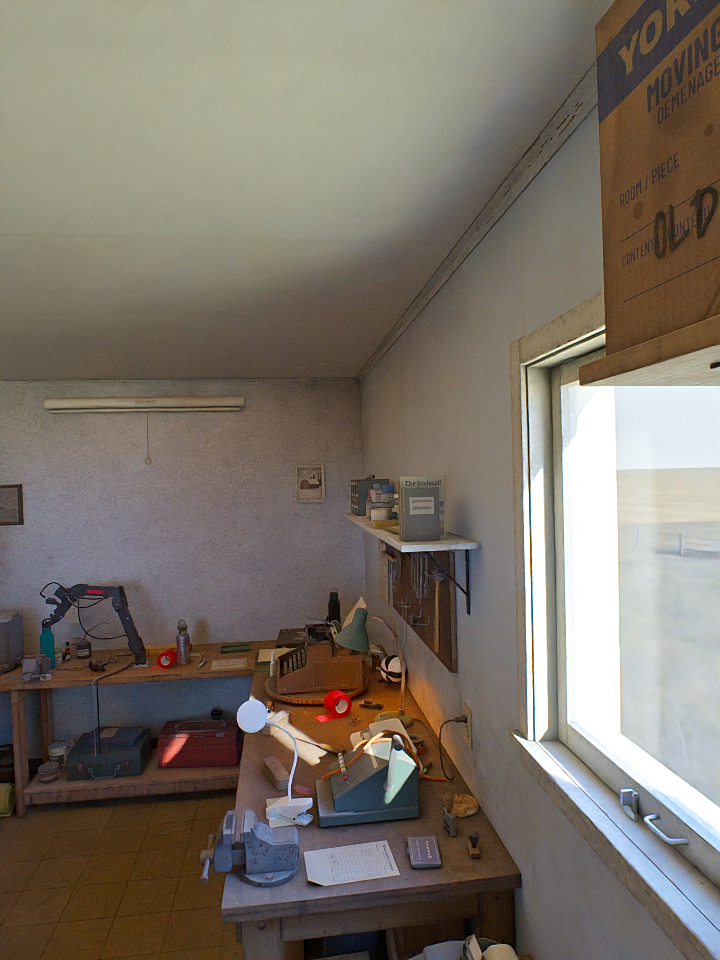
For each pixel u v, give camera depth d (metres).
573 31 0.865
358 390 3.970
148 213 1.432
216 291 2.050
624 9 0.443
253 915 1.327
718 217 0.362
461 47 0.895
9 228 1.486
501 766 1.534
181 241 1.608
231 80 0.957
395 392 2.790
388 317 2.455
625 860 0.907
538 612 1.313
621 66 0.450
